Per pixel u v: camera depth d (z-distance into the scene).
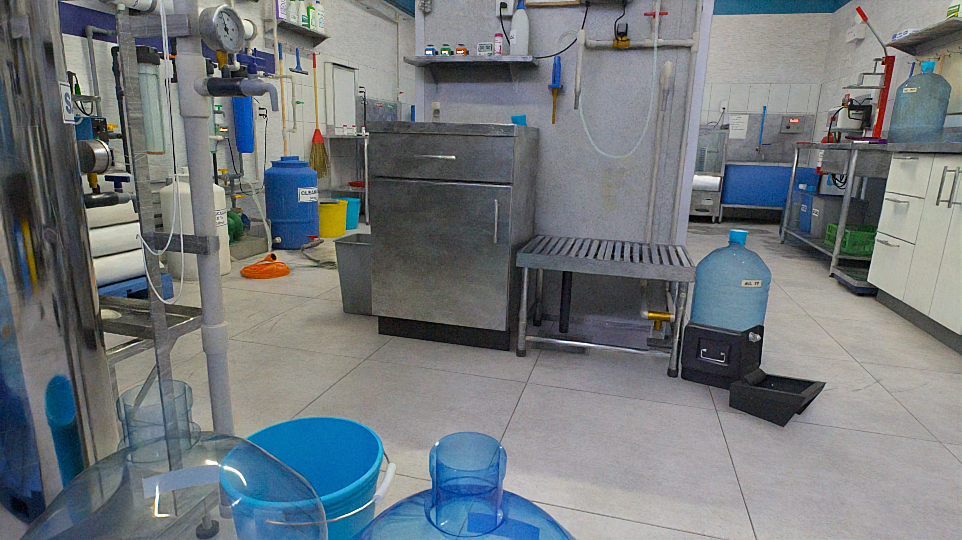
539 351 2.079
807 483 1.304
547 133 2.264
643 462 1.371
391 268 2.060
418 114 2.391
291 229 3.725
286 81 4.254
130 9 2.886
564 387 1.780
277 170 3.654
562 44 2.171
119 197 1.048
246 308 2.478
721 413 1.637
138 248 2.514
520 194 2.018
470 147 1.876
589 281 2.354
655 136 2.155
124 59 0.798
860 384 1.871
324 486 1.064
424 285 2.039
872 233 3.404
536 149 2.266
